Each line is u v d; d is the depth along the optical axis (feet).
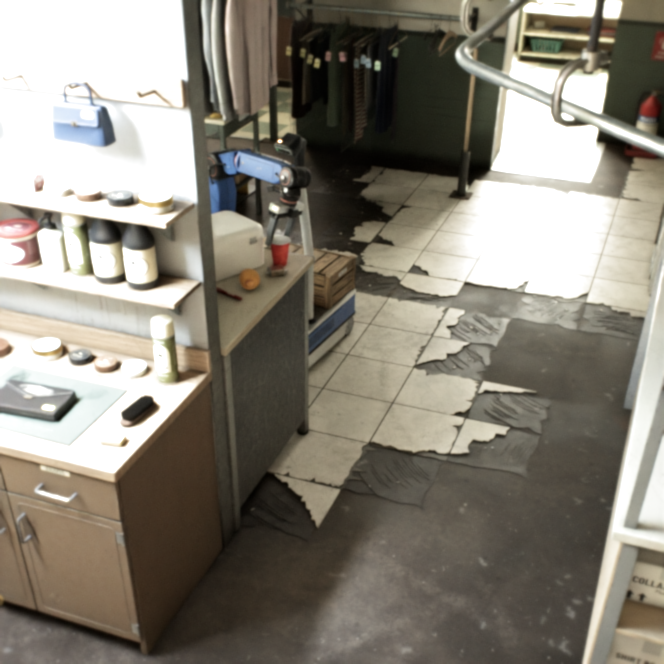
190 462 9.509
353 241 18.594
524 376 14.279
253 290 10.671
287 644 9.718
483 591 10.397
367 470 12.271
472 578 10.568
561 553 10.934
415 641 9.771
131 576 8.824
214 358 9.464
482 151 21.973
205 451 9.811
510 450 12.680
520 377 14.258
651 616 8.010
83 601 9.321
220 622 9.967
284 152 11.966
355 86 20.756
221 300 10.452
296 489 11.892
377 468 12.310
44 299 9.725
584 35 30.519
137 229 8.337
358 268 17.530
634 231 19.122
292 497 11.776
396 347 14.988
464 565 10.746
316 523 11.339
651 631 7.865
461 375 14.316
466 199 20.517
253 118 18.255
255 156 11.107
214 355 9.448
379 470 12.274
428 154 22.489
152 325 8.813
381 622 9.990
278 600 10.248
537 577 10.591
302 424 12.800
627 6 22.099
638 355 12.855
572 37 30.364
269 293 10.611
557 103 6.155
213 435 9.968
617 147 23.747
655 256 16.935
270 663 9.503
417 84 21.627
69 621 9.958
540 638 9.823
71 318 9.741
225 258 10.790
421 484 12.032
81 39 7.859
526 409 13.529
